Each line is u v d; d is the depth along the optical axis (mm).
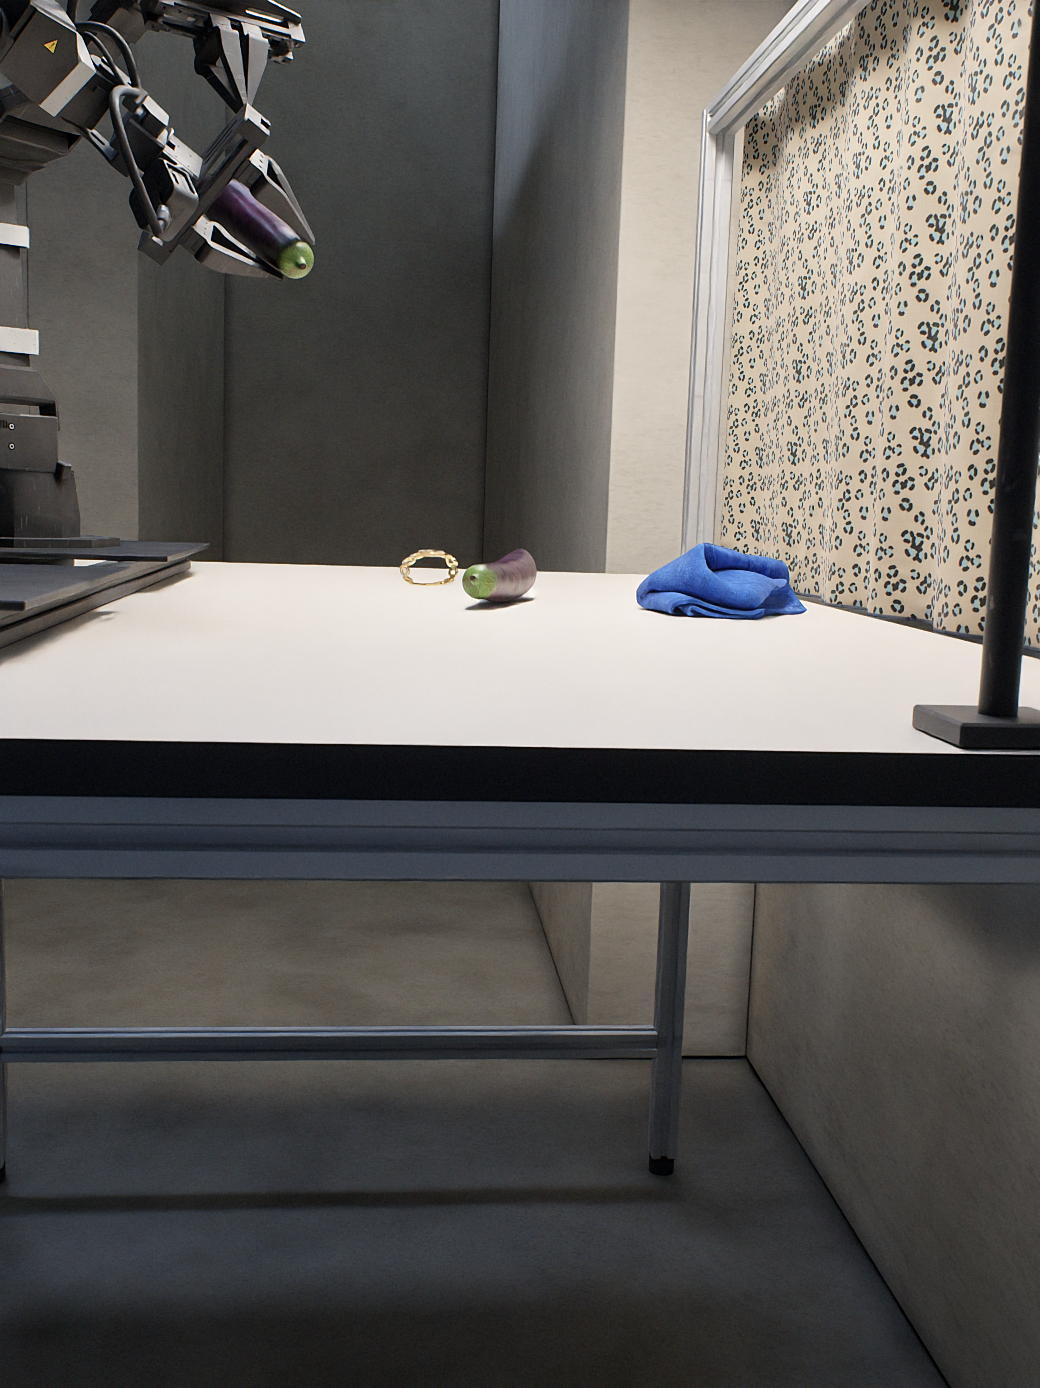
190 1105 2383
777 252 1866
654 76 2407
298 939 3284
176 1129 2292
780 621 1334
